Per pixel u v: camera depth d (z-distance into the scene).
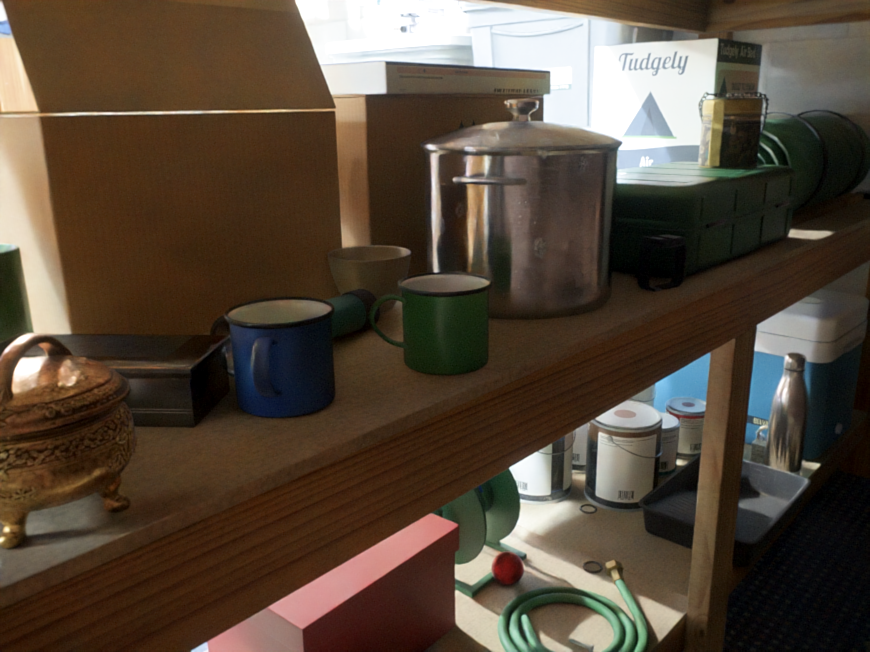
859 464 2.183
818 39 2.088
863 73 2.032
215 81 0.812
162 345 0.622
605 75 1.807
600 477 1.636
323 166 0.919
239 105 0.823
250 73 0.846
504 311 0.873
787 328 1.805
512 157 0.823
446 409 0.649
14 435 0.410
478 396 0.681
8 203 0.787
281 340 0.589
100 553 0.435
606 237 0.895
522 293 0.864
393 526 0.625
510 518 1.427
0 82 5.129
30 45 0.694
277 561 0.537
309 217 0.918
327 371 0.622
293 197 0.896
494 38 2.276
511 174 0.828
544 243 0.849
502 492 1.426
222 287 0.850
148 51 0.771
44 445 0.422
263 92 0.850
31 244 0.765
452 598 1.259
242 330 0.593
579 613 1.309
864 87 2.037
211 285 0.840
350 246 1.030
